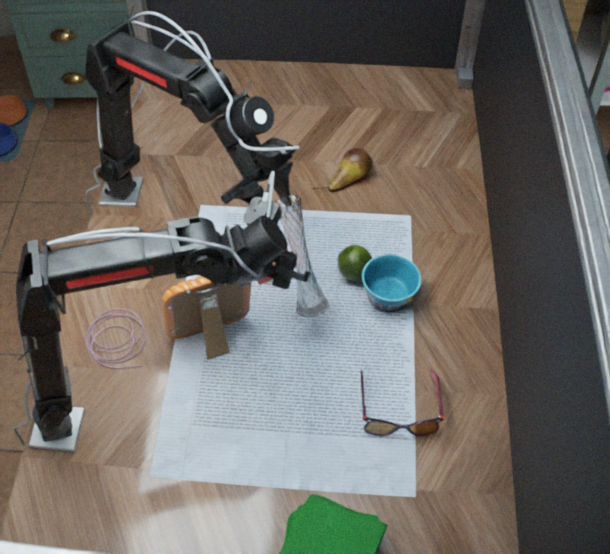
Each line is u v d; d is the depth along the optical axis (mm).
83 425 1454
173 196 1811
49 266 1104
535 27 1205
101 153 1693
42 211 2922
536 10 1195
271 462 1393
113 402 1483
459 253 1671
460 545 1280
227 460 1399
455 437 1405
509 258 1499
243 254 1164
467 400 1451
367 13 1959
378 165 1845
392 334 1551
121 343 1566
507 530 1291
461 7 1913
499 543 1278
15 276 2733
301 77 2059
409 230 1716
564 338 1111
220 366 1523
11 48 3559
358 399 1464
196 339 1564
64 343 1571
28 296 1087
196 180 1839
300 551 1221
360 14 1964
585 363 1010
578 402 1027
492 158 1710
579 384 1028
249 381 1499
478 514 1312
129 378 1515
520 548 1256
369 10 1952
